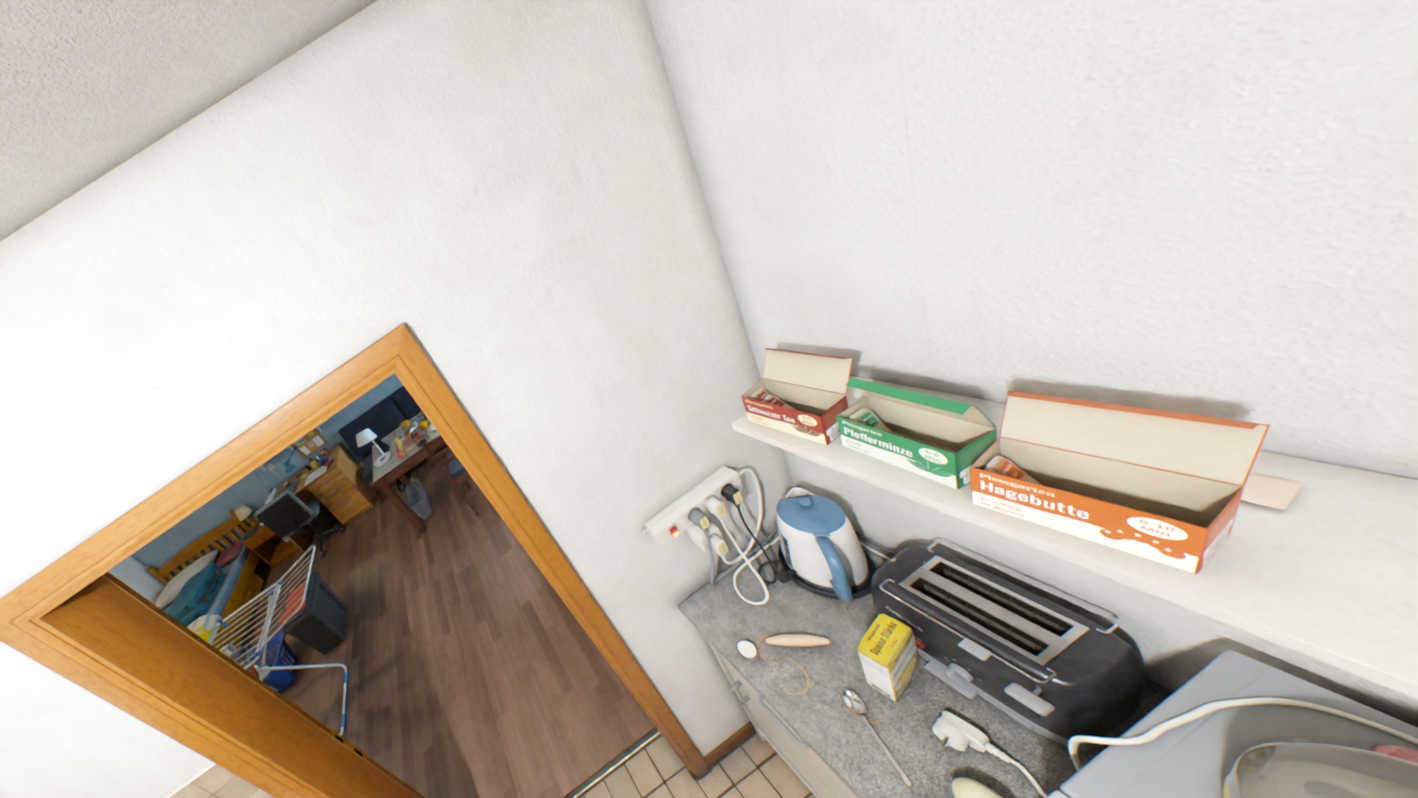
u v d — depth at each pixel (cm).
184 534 440.0
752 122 60.2
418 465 445.9
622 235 73.3
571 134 66.1
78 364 58.1
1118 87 33.7
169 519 66.3
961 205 46.1
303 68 54.9
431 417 73.2
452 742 184.7
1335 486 34.4
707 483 94.3
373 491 413.9
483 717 186.1
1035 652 59.3
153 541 433.8
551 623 205.6
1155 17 30.7
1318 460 36.1
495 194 65.8
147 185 54.3
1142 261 37.8
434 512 350.4
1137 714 57.7
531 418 79.5
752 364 89.7
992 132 41.0
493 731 178.8
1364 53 25.8
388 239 63.7
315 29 52.4
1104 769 44.1
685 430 90.3
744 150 63.7
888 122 47.2
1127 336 41.4
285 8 46.0
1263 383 36.2
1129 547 37.3
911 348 60.0
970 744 62.6
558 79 63.3
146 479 64.9
